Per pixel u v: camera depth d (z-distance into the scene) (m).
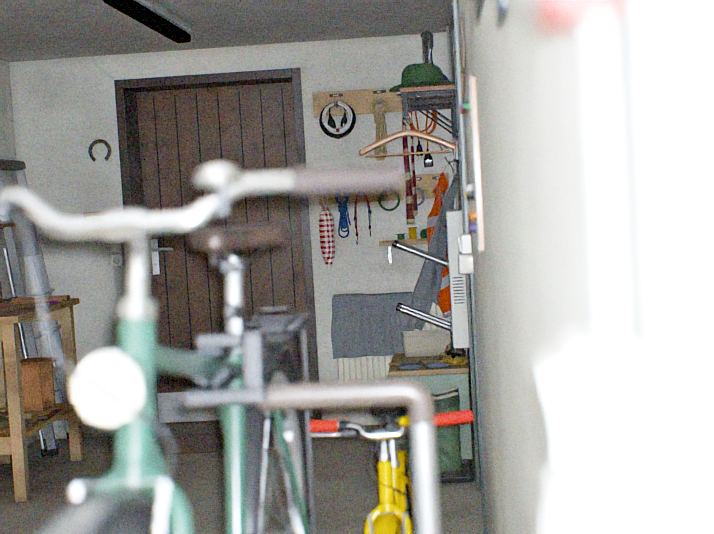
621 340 0.552
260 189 1.228
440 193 5.964
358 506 4.920
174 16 5.266
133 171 6.735
